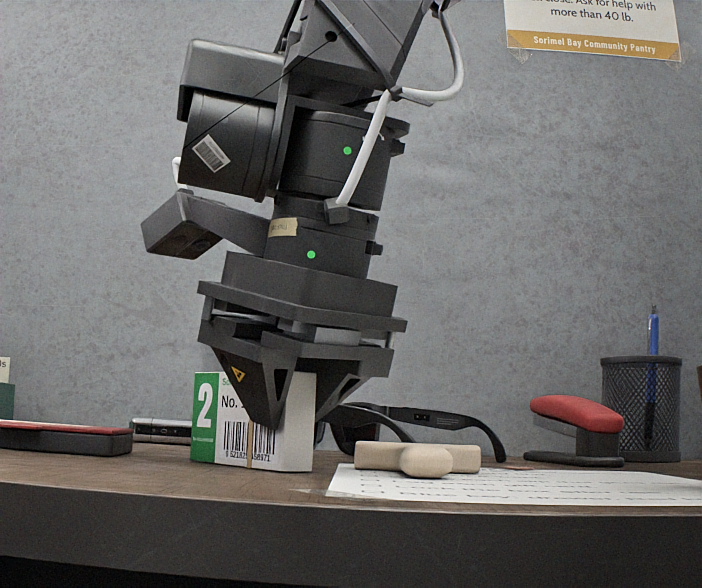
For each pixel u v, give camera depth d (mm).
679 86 807
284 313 393
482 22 874
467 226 849
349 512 274
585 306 806
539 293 821
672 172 798
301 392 444
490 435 648
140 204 942
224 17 950
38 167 980
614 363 698
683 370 769
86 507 297
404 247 863
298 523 278
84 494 298
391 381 847
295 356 434
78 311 942
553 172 833
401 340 851
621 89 824
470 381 827
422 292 852
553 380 805
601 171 820
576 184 825
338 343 418
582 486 369
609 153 819
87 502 297
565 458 614
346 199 407
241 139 415
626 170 812
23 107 996
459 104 869
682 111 803
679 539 244
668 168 800
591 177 822
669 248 789
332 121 412
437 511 268
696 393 762
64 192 967
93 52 984
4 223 980
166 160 942
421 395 838
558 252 821
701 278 776
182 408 897
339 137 411
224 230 490
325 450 824
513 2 867
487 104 861
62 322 944
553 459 638
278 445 439
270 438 445
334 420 599
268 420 438
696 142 794
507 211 841
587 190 821
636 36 825
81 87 981
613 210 811
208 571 283
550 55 850
